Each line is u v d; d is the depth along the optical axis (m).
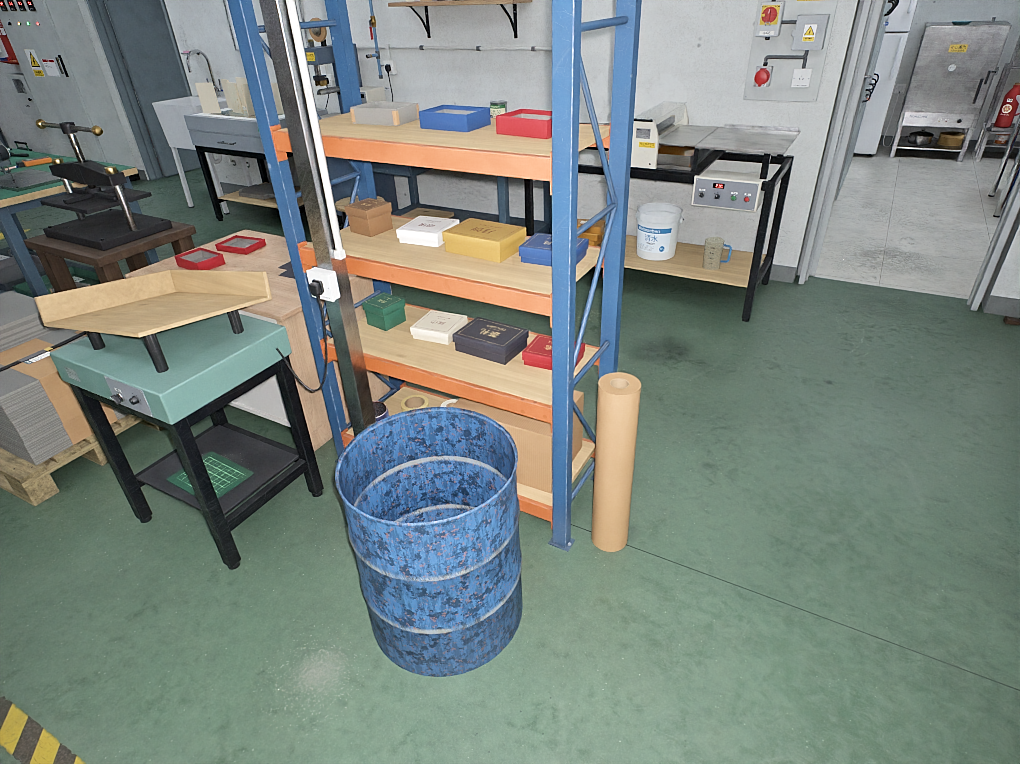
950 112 5.759
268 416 2.583
